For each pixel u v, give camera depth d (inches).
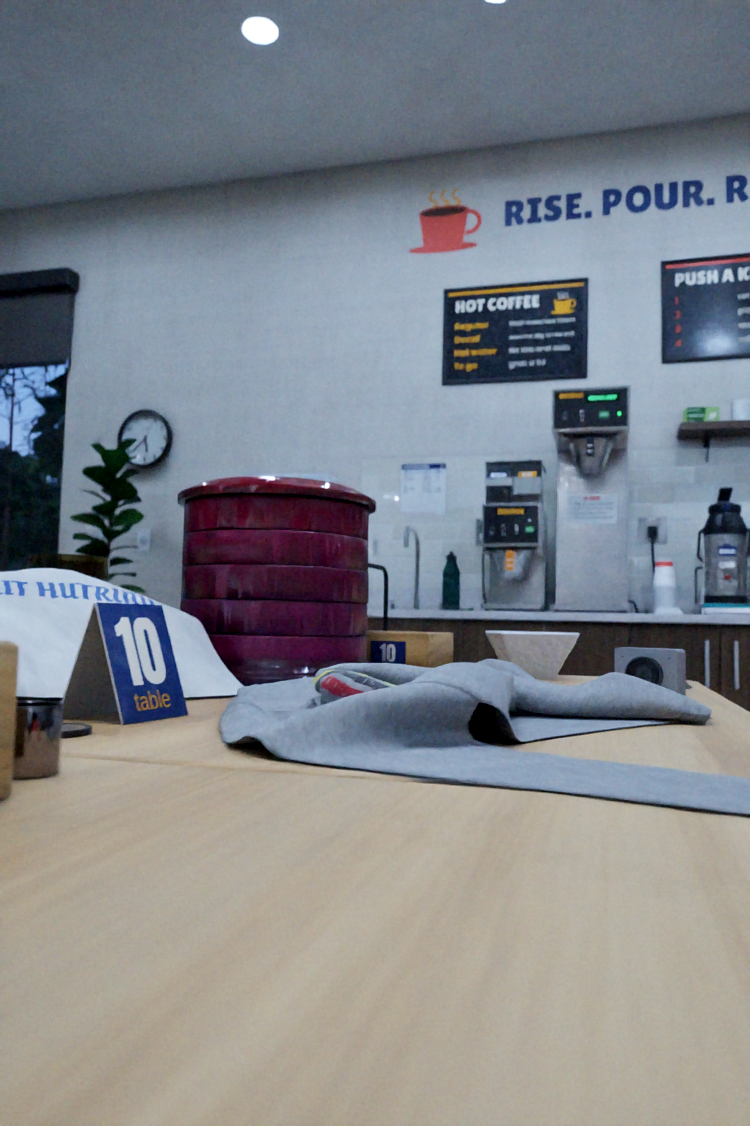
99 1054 4.35
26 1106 3.88
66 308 173.65
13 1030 4.58
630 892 7.23
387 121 146.68
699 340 141.46
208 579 28.43
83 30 125.64
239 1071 4.22
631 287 145.35
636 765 13.49
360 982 5.30
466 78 134.70
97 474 153.35
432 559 150.68
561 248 149.14
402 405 154.75
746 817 10.26
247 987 5.19
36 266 178.94
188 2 119.47
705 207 143.08
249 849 8.33
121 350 171.71
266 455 161.26
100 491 170.44
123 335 171.86
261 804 10.39
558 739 17.08
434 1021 4.80
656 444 142.20
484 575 147.96
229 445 163.52
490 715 17.04
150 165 162.61
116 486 154.62
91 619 18.41
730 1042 4.63
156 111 145.27
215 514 28.50
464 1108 3.94
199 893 6.95
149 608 19.97
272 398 161.85
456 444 151.45
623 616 116.20
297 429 159.96
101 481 154.74
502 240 152.13
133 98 141.79
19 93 141.12
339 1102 3.96
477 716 18.32
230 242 166.94
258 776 12.26
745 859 8.36
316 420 159.06
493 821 9.76
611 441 128.52
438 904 6.81
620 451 136.61
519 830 9.35
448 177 155.81
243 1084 4.10
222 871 7.58
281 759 13.83
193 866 7.71
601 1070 4.30
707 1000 5.15
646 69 131.58
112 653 18.22
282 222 164.22
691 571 138.85
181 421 166.74
